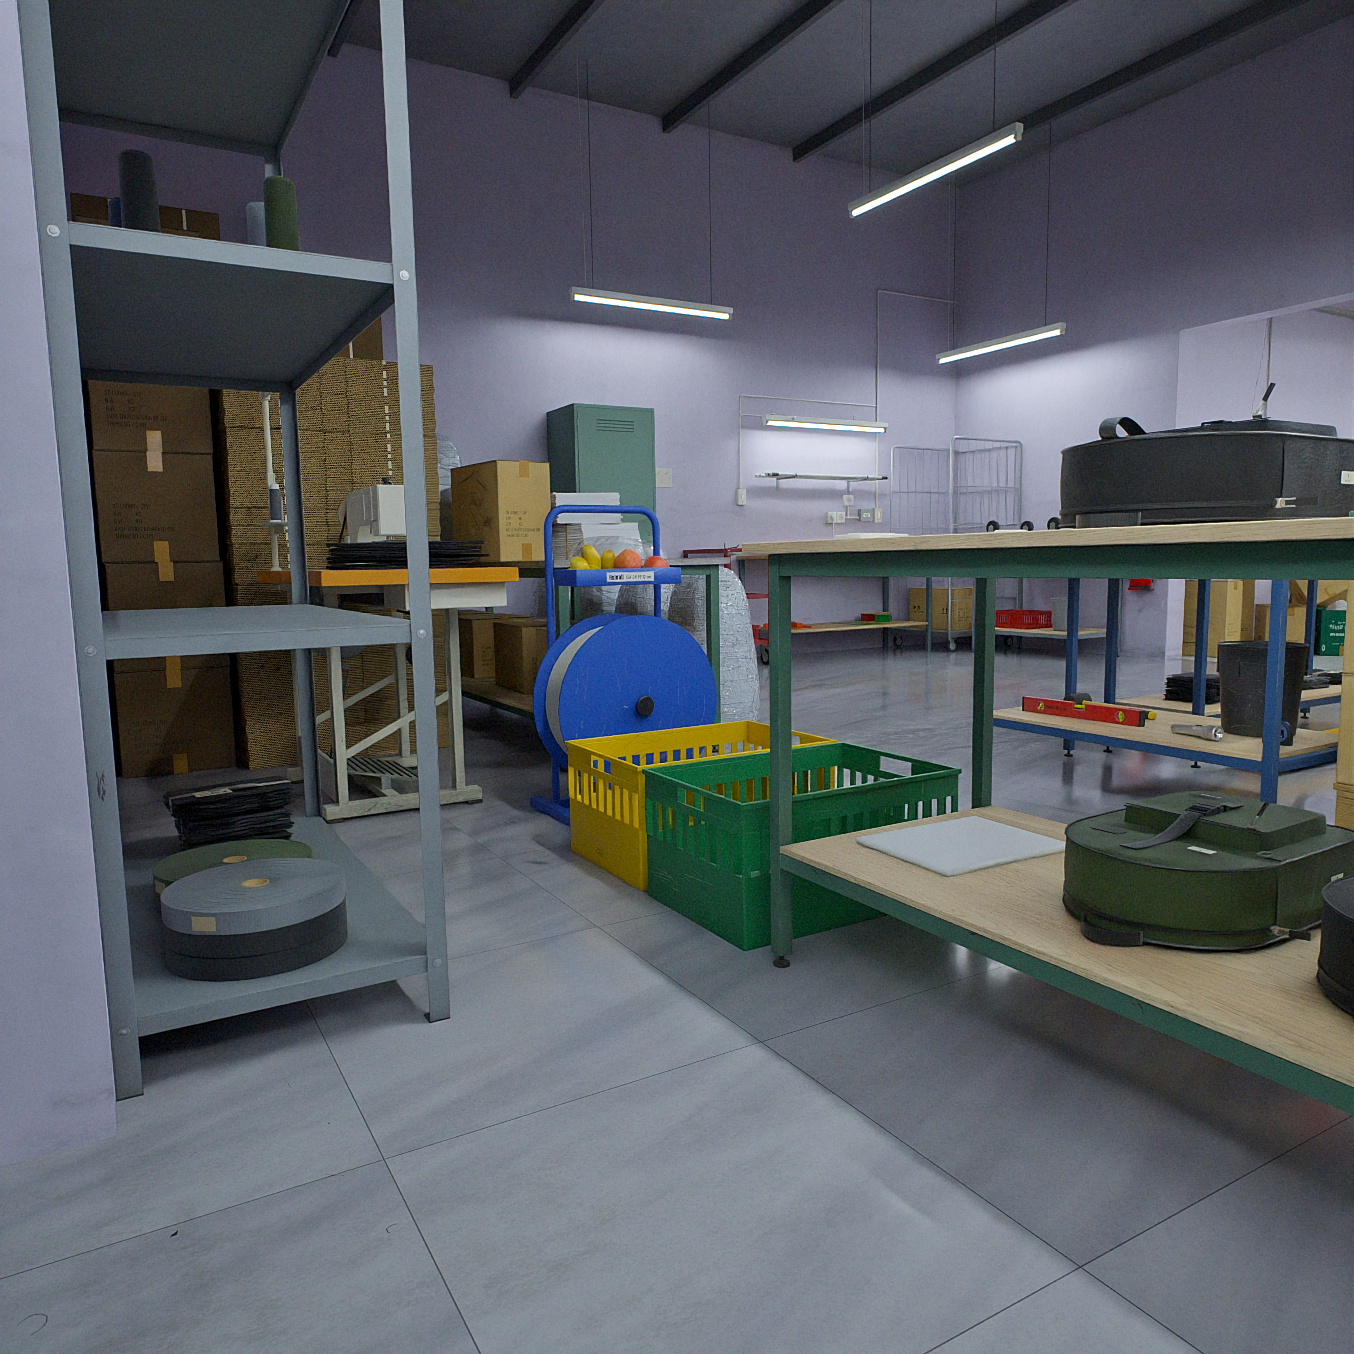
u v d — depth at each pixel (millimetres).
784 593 1798
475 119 6409
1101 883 1383
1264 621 7372
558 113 6682
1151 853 1363
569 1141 1330
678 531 7455
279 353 2148
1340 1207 1169
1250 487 1240
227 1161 1299
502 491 4136
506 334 6648
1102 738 3090
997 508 8419
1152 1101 1402
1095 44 6156
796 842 2003
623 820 2383
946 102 6907
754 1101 1420
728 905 2000
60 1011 1314
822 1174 1249
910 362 8432
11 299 1215
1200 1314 1009
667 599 4879
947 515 8814
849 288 8036
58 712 1281
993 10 5751
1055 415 7849
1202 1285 1049
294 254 1463
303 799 3317
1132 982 1235
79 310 1765
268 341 2033
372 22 5762
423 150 6265
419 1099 1441
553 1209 1191
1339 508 1336
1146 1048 1552
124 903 1430
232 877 1740
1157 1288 1046
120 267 1519
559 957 1951
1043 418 7949
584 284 6891
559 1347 981
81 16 1834
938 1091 1438
